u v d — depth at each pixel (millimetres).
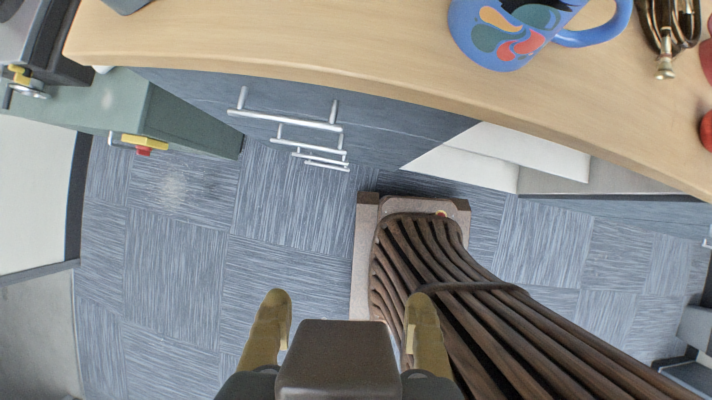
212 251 1078
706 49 199
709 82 211
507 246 1123
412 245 778
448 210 909
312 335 75
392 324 594
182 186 1070
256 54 194
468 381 223
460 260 634
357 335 76
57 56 347
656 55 208
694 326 1069
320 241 1094
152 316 1069
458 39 193
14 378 1020
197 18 191
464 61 200
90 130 635
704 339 971
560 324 297
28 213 744
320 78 212
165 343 1072
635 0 193
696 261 1186
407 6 198
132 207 1061
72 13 346
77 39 186
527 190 934
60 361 1043
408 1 198
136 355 1066
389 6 197
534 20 135
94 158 1049
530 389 180
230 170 1078
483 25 163
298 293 1093
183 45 191
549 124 203
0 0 237
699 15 167
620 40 206
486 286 440
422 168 997
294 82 283
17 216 692
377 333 77
